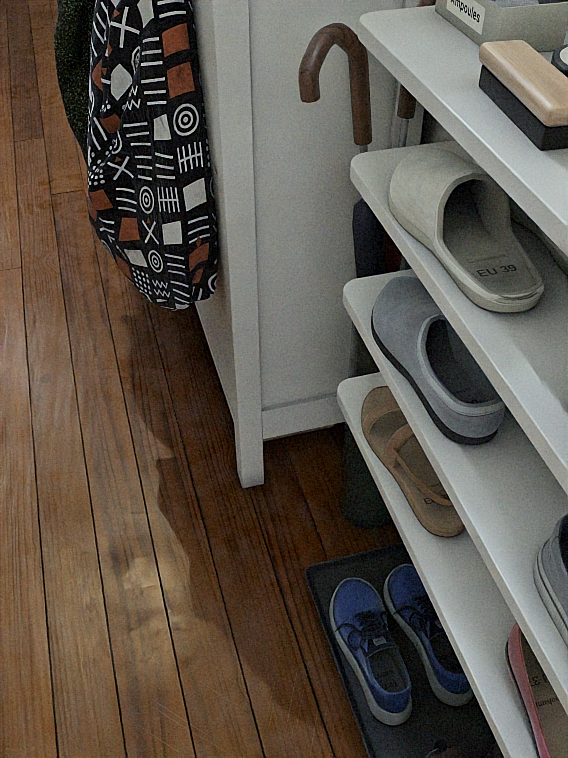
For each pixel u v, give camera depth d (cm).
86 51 140.8
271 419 136.2
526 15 62.5
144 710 116.4
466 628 78.7
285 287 118.5
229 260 111.4
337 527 140.4
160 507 143.9
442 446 74.5
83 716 115.7
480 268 64.9
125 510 143.5
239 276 113.8
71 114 147.3
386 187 77.3
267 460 152.0
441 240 66.3
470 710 115.5
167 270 118.2
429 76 61.5
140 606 129.2
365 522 138.5
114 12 100.4
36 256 202.7
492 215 68.3
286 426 138.5
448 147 83.4
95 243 206.8
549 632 60.4
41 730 114.2
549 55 64.7
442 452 74.0
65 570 134.2
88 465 151.3
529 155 52.0
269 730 114.2
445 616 79.7
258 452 141.2
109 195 116.5
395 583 127.0
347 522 141.2
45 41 313.5
